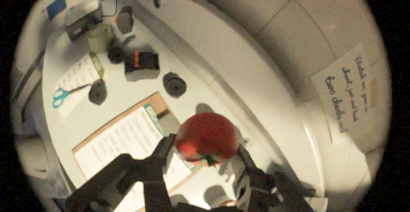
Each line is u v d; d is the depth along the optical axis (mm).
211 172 244
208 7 137
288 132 163
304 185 189
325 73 89
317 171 130
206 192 217
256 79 158
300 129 138
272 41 133
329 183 117
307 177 166
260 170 60
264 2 99
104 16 257
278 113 161
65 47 169
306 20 73
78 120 159
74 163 112
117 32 281
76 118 157
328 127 112
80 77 189
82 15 152
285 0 76
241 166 74
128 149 193
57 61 144
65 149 110
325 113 112
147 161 57
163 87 281
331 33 53
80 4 123
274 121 177
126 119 214
